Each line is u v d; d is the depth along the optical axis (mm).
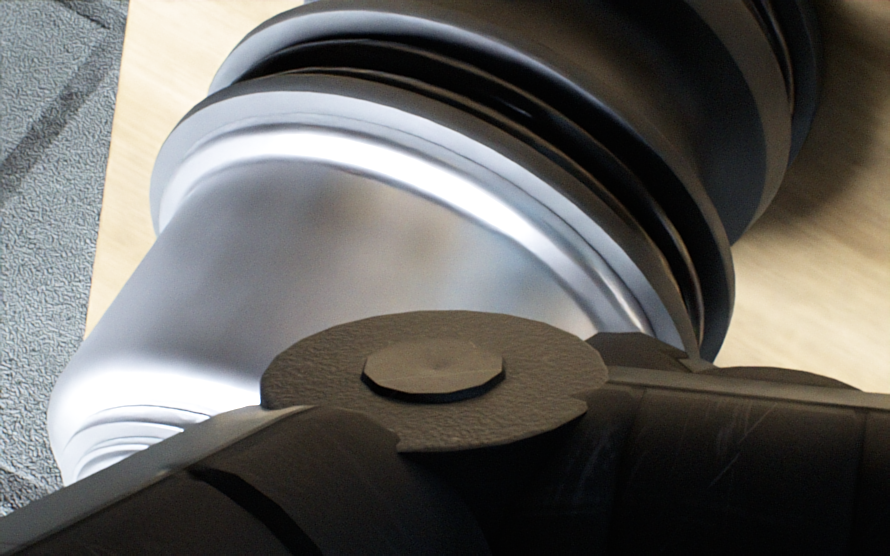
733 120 244
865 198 278
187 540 82
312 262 196
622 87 227
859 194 278
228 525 83
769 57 240
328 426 93
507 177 203
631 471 93
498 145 201
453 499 92
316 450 90
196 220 211
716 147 248
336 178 205
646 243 213
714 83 240
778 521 89
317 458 90
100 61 727
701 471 92
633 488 92
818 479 90
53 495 90
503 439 93
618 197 211
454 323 110
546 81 212
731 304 232
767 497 90
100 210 688
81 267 671
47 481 620
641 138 213
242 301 193
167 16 322
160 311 198
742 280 309
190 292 198
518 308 201
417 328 110
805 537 88
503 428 94
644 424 95
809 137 273
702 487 91
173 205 232
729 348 327
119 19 742
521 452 93
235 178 214
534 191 203
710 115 244
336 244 198
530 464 94
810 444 92
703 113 244
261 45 231
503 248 203
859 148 270
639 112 214
